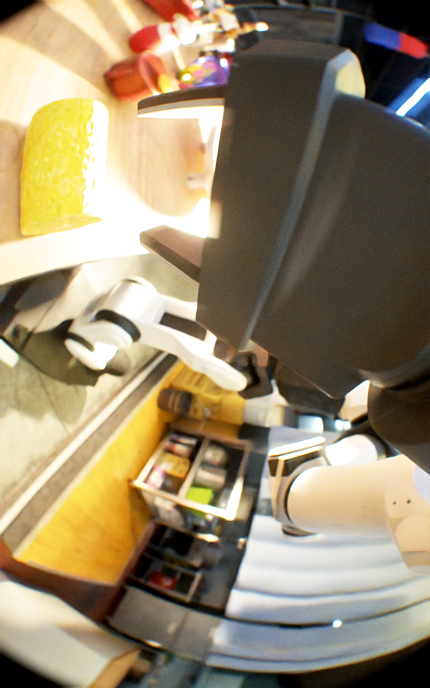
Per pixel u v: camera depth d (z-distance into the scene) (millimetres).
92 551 770
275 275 55
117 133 209
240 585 483
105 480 980
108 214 256
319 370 63
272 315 64
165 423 1724
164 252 98
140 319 519
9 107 57
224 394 1626
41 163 98
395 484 79
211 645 598
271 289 59
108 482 1005
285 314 60
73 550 633
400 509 61
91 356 780
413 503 56
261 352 528
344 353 53
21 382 726
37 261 172
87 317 573
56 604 342
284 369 473
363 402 367
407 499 62
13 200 122
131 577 1555
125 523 1154
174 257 95
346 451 269
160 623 859
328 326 53
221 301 71
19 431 696
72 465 877
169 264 100
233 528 2675
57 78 75
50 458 852
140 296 547
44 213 117
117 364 929
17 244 144
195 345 521
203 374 1853
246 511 1105
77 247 221
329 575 435
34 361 660
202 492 1212
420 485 68
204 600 1492
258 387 612
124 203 279
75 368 880
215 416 1732
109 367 910
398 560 352
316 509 127
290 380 463
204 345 530
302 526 138
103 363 853
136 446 1301
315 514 125
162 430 1679
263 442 1749
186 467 1455
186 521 1284
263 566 554
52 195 114
